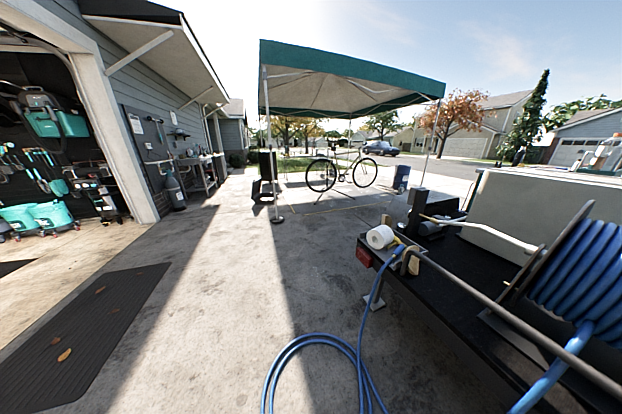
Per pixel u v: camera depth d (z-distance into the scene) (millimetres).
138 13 1407
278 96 3750
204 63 2304
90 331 801
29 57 1450
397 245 842
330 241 1775
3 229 1577
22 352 667
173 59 2146
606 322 247
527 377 314
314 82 3424
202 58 2214
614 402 250
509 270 636
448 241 869
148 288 1116
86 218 2181
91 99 1489
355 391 633
